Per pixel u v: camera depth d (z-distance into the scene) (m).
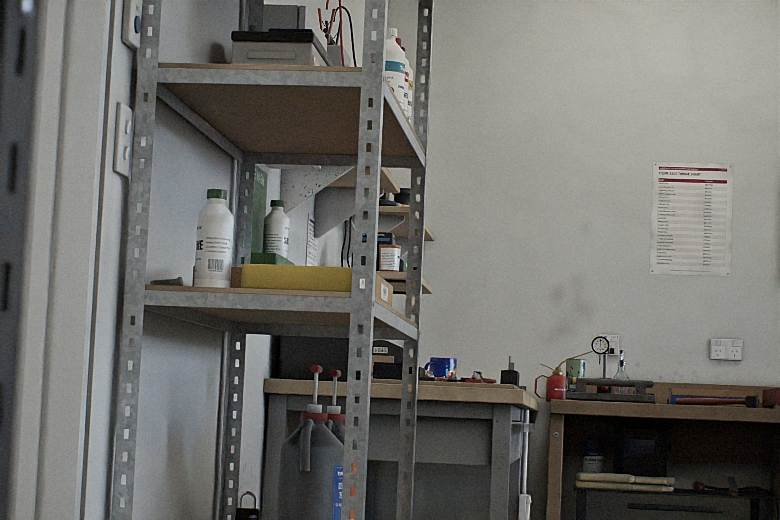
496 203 6.522
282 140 3.686
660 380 6.395
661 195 6.459
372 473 6.397
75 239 2.753
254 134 3.623
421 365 6.492
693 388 6.357
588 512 6.375
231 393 3.833
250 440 4.194
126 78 2.931
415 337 3.733
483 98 6.566
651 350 6.409
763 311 6.380
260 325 3.836
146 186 2.933
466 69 6.584
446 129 6.569
